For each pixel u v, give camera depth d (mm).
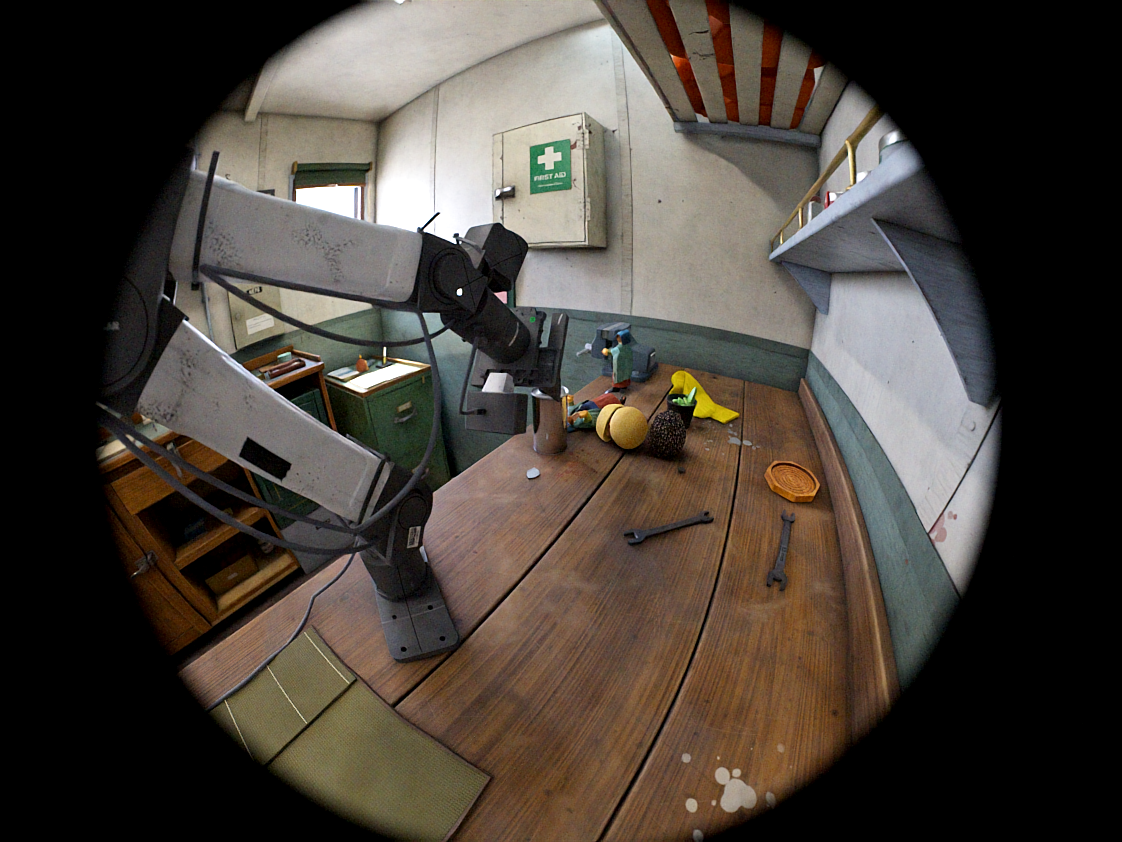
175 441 601
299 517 169
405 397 1427
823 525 348
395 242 202
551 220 907
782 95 342
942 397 156
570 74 736
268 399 154
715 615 267
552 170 829
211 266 92
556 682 221
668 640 251
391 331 1787
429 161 1195
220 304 918
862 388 371
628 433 534
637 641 255
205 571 809
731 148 641
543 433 544
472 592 313
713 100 461
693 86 444
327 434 200
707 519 395
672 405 615
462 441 1782
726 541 367
